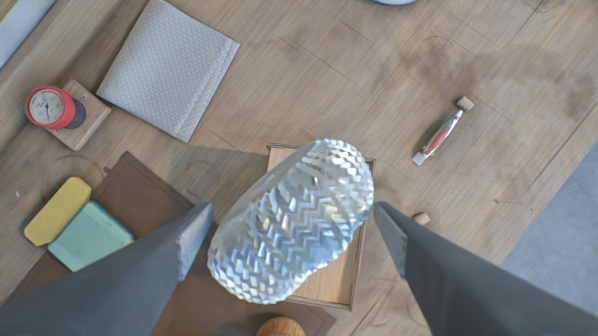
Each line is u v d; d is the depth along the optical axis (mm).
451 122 551
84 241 552
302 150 151
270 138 578
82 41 571
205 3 586
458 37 577
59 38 531
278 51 582
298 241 122
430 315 88
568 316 63
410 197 572
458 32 578
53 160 583
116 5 581
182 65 576
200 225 130
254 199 135
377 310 567
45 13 511
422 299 94
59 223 558
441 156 573
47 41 517
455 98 575
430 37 578
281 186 130
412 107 576
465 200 570
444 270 83
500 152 571
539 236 1412
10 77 508
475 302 70
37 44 508
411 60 578
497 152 571
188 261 116
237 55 583
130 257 91
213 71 576
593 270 1405
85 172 582
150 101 575
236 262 128
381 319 567
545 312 65
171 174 579
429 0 580
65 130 566
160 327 571
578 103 571
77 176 582
